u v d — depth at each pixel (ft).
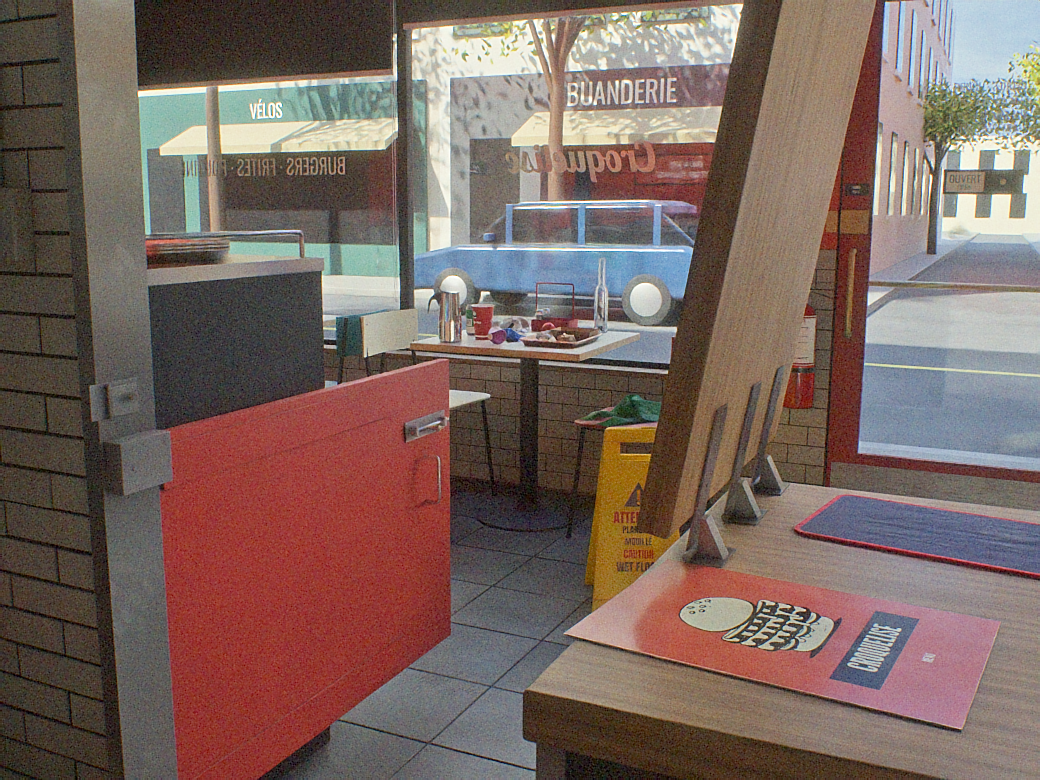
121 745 5.647
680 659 2.533
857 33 3.759
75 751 5.836
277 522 6.907
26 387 5.538
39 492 5.617
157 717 5.881
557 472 15.040
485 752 7.809
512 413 15.195
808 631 2.705
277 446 6.815
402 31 15.320
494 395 15.275
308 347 7.313
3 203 5.196
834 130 3.825
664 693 2.367
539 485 15.186
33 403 5.527
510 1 14.442
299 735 7.291
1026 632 2.712
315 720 7.458
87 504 5.467
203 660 6.341
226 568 6.472
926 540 3.445
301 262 7.161
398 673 8.530
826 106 3.561
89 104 5.105
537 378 13.510
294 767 7.551
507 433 15.288
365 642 8.027
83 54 5.045
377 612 8.154
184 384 6.218
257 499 6.697
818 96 3.388
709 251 2.828
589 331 13.280
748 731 2.193
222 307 6.469
